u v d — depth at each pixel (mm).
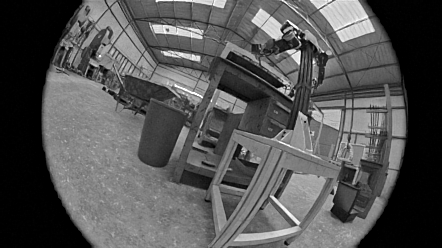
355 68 2227
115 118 1006
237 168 913
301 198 896
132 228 158
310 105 3185
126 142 719
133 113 1784
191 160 695
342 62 2705
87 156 259
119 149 565
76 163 153
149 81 1254
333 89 4320
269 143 251
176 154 1090
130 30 4190
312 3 1599
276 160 219
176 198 471
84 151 259
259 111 850
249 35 5214
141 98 1404
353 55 1910
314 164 244
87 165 220
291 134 421
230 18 4524
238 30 5248
